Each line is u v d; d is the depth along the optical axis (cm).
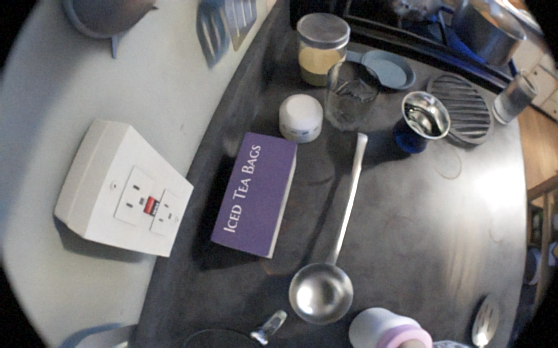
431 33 54.1
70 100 12.3
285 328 32.9
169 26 19.7
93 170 12.7
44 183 11.4
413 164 41.4
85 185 12.3
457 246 35.4
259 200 31.7
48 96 10.3
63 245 13.4
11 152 8.4
